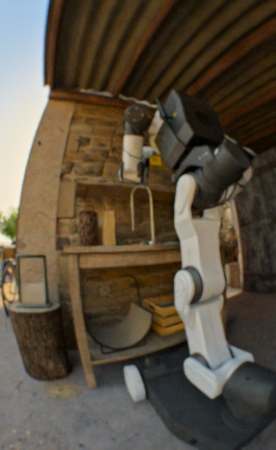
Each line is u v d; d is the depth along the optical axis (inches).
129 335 35.63
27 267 39.48
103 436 10.46
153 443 9.39
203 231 22.48
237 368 13.07
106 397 20.67
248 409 7.77
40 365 23.01
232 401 10.01
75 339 40.54
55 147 48.99
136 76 52.64
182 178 22.50
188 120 20.30
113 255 31.82
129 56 41.38
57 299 41.34
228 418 8.71
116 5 18.27
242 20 17.88
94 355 27.51
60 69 42.50
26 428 7.40
